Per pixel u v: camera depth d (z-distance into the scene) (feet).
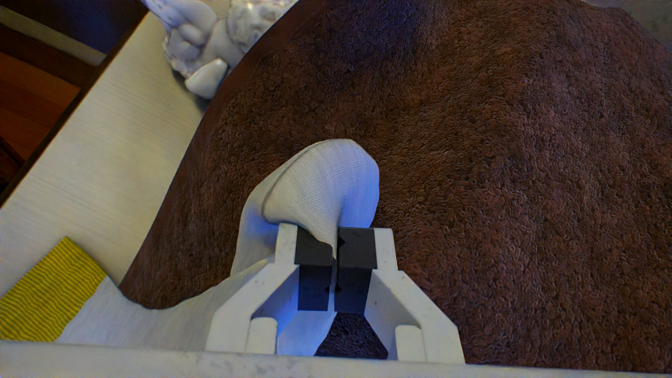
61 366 0.266
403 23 0.661
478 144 0.612
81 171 0.936
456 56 0.715
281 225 0.415
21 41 3.168
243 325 0.325
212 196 0.704
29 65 3.507
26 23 2.975
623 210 0.615
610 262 0.583
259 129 0.676
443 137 0.639
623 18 0.722
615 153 0.643
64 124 0.956
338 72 0.659
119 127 0.977
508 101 0.629
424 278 0.537
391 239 0.411
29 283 0.856
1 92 3.409
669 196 0.625
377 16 0.636
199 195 0.726
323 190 0.420
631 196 0.624
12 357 0.269
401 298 0.357
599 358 0.536
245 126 0.681
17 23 2.995
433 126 0.663
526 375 0.286
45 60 3.313
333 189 0.428
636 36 0.714
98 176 0.941
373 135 0.691
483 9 0.738
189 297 0.729
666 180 0.635
